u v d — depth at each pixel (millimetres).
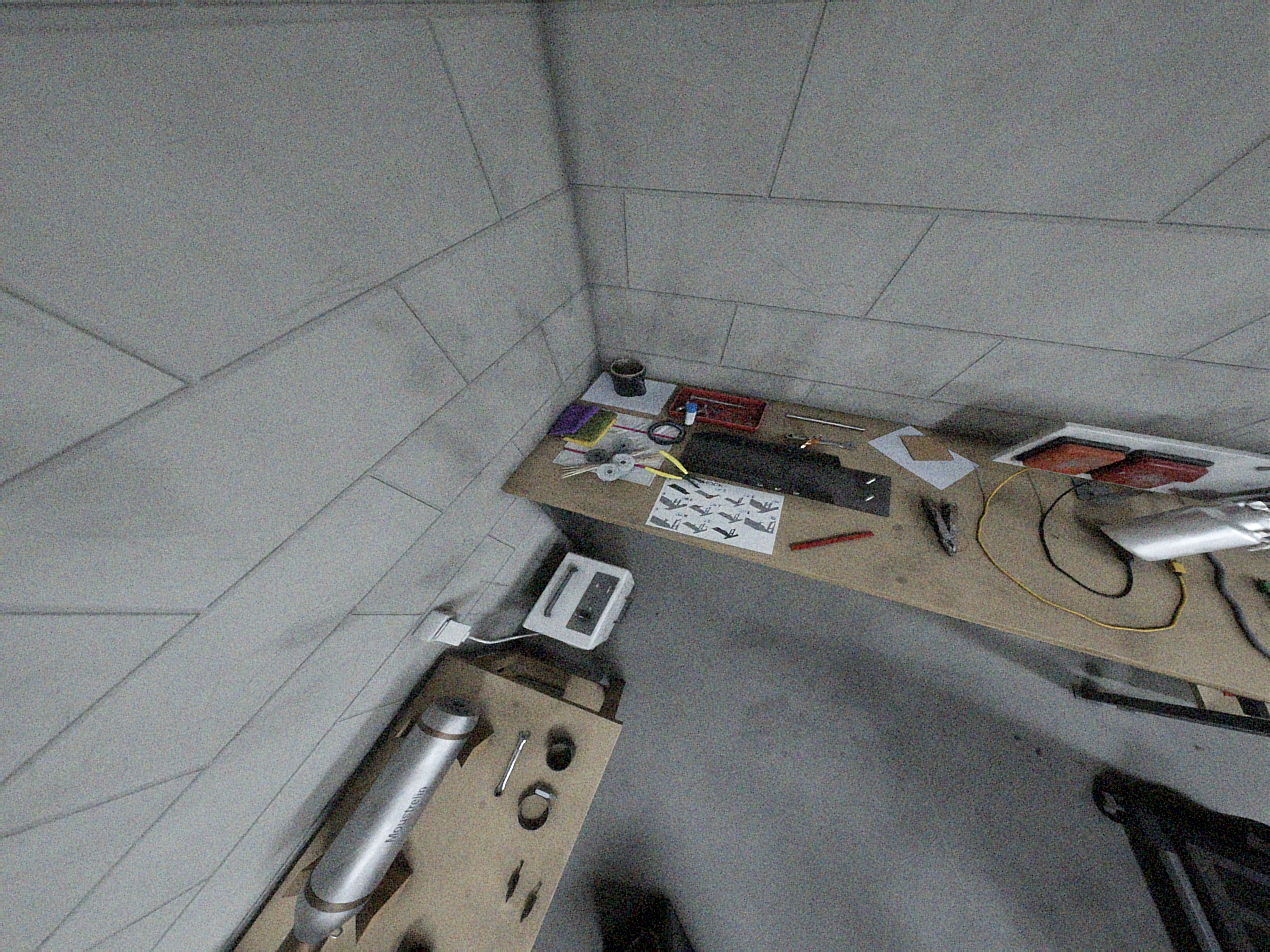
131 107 215
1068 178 421
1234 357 538
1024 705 1199
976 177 444
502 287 551
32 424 228
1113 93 359
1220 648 560
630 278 729
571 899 963
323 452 403
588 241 681
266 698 465
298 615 458
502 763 712
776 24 382
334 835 655
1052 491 745
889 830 1027
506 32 400
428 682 803
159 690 352
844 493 751
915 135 426
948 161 438
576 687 1123
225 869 517
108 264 230
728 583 1480
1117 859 981
